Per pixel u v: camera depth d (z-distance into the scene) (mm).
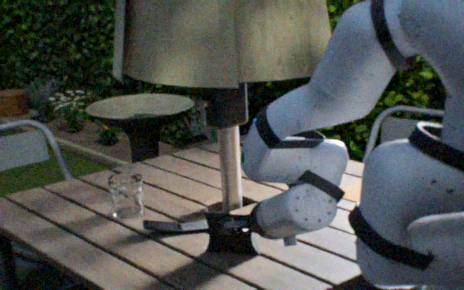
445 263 767
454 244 767
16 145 2297
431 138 712
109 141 4456
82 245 1443
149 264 1346
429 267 765
